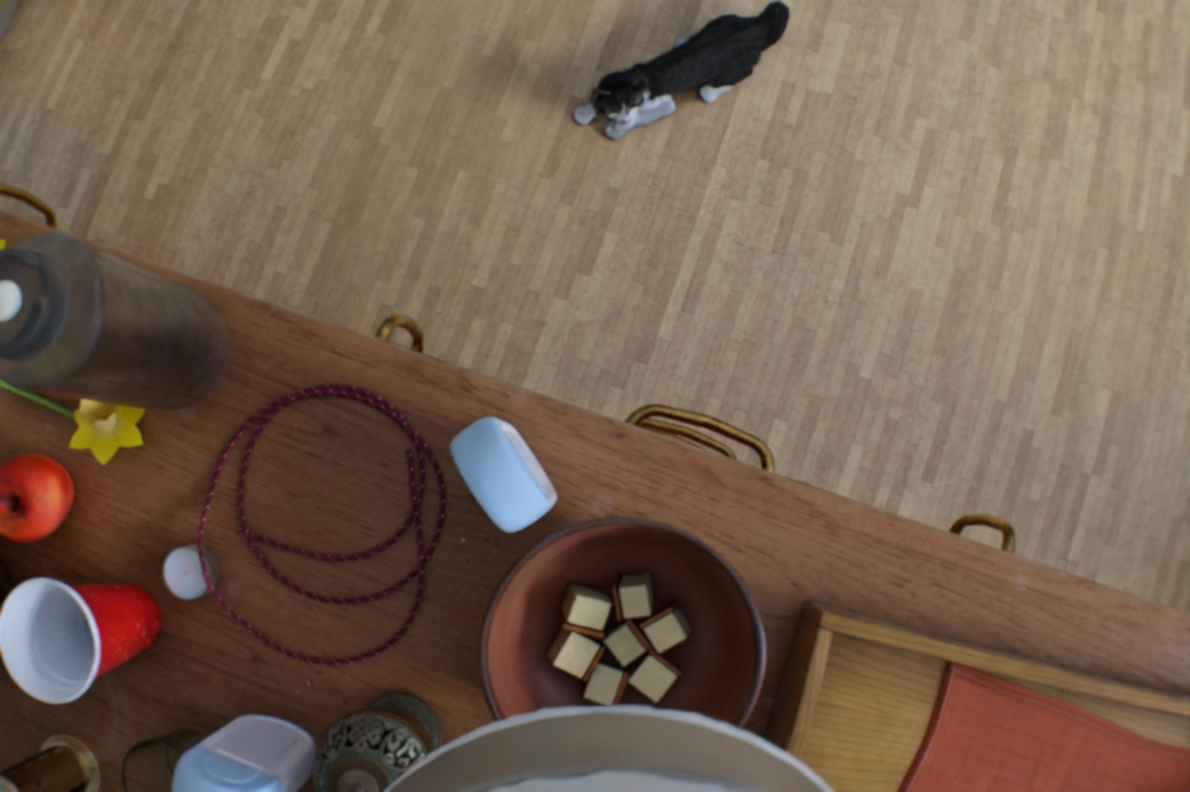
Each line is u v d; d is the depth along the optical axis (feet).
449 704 1.823
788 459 4.476
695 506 1.853
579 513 1.853
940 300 4.536
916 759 1.775
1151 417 4.481
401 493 1.858
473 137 4.615
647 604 1.719
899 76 4.635
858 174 4.590
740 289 4.544
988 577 1.837
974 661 1.679
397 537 1.840
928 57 4.645
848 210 4.575
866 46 4.650
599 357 4.521
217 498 1.859
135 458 1.867
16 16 4.719
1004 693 1.784
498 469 1.423
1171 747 1.768
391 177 4.601
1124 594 1.830
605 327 4.532
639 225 4.572
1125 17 4.673
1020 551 4.430
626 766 0.256
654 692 1.708
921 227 4.567
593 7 4.673
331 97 4.641
